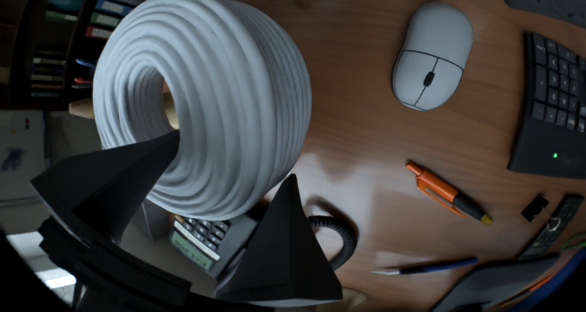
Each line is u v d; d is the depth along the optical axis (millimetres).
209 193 77
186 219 200
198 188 81
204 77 67
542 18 90
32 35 353
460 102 136
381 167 159
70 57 707
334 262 155
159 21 71
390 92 159
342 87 174
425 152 146
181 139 79
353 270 158
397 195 152
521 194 99
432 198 139
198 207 83
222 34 64
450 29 109
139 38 77
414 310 109
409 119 152
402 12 154
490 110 124
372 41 164
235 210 81
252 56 65
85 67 847
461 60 111
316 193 180
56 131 418
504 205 106
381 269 146
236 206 76
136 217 290
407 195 148
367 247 156
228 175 72
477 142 128
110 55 86
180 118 74
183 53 71
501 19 115
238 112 69
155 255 224
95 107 103
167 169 89
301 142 104
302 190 185
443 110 141
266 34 83
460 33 107
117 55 87
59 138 397
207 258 179
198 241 189
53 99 583
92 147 493
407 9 152
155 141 68
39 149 252
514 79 114
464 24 107
